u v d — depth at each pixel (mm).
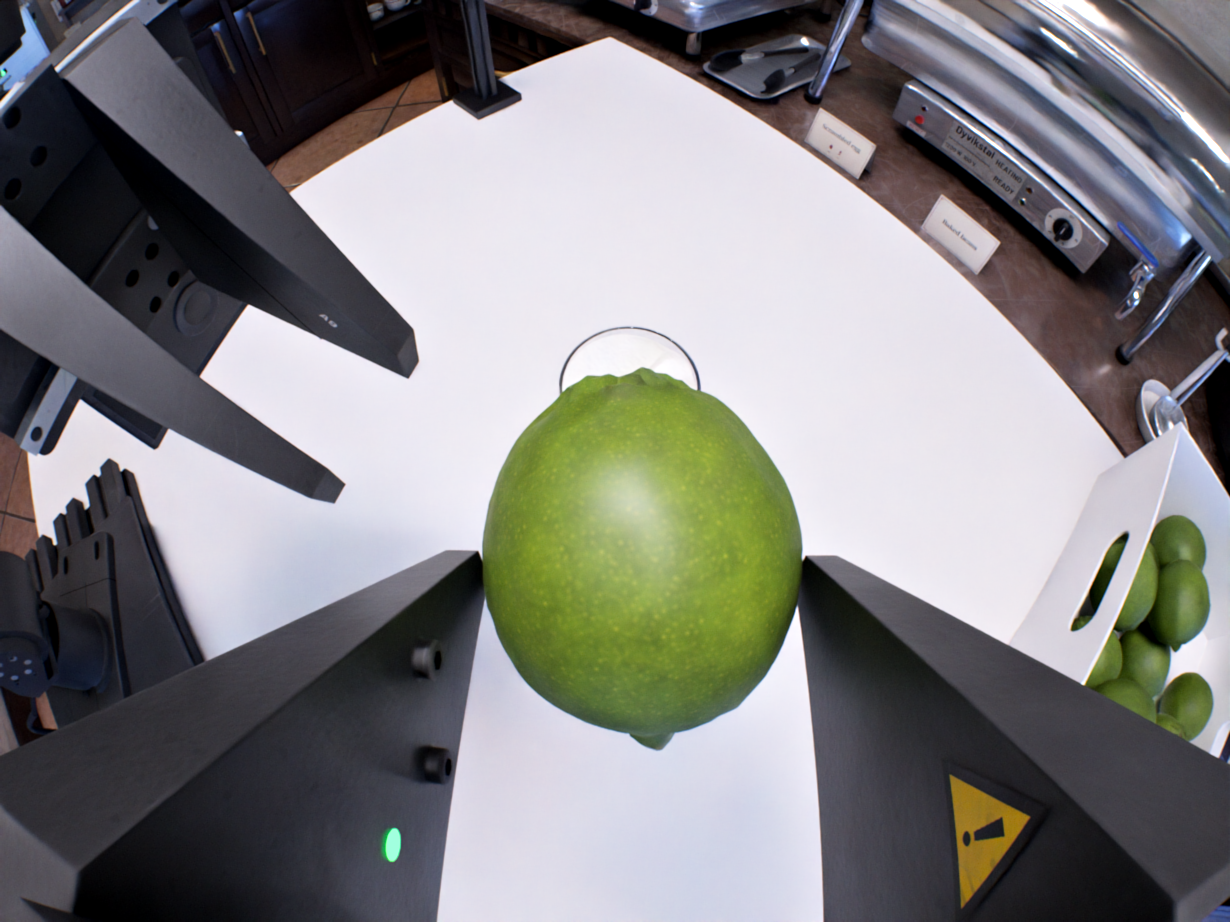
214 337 169
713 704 90
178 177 71
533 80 592
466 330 451
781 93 683
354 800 53
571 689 88
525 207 503
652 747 106
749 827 319
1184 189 351
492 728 343
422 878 68
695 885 304
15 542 1218
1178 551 306
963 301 475
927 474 409
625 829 319
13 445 1356
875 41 585
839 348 449
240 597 368
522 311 458
